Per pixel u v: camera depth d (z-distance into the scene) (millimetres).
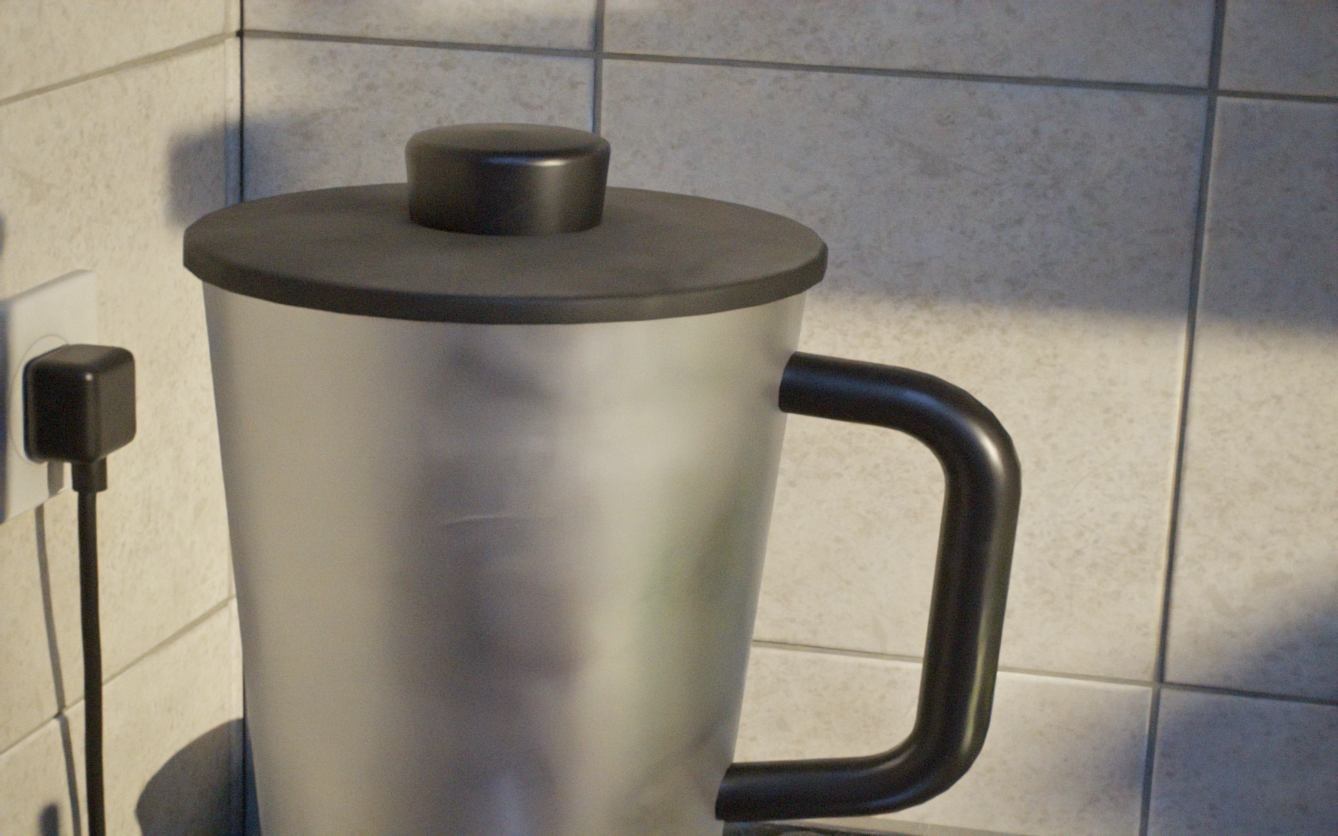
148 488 1184
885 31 1150
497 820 808
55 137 1079
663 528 789
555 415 765
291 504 791
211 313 801
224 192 1215
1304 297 1142
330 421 774
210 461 1235
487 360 758
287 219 818
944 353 1181
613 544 783
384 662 794
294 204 840
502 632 786
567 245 789
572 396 764
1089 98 1140
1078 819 1224
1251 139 1130
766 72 1165
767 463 814
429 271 764
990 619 818
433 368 760
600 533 781
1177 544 1182
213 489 1241
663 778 821
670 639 804
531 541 777
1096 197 1150
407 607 786
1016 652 1210
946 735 828
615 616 792
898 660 1225
